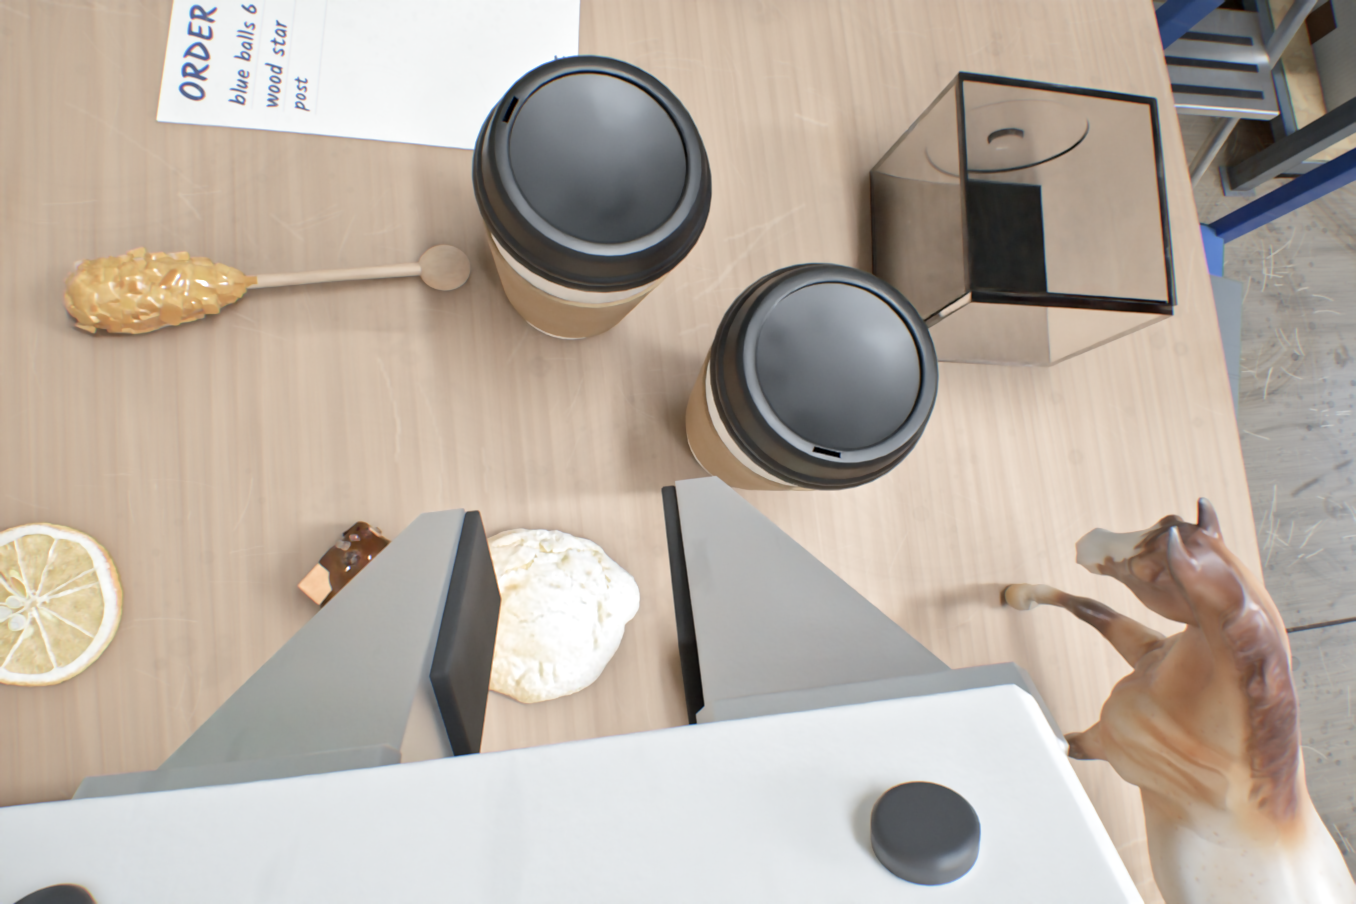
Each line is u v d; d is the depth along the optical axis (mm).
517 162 252
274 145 346
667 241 258
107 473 318
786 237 381
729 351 261
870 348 267
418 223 352
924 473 379
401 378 343
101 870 58
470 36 366
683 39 385
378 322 344
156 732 310
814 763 60
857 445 260
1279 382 1493
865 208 391
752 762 61
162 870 57
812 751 61
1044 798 56
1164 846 274
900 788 56
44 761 301
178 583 318
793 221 383
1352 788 1414
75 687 306
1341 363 1525
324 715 94
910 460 378
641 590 349
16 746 300
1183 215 422
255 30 349
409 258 350
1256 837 253
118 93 337
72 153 330
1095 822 55
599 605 332
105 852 59
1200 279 419
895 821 54
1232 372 1178
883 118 398
